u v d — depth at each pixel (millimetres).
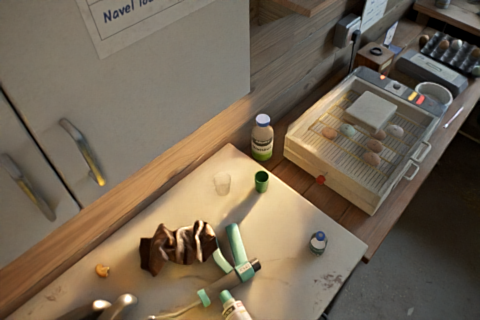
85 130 432
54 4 328
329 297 841
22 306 798
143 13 410
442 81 1478
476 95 1516
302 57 1260
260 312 813
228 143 1153
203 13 483
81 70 387
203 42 512
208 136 1050
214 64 556
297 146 1159
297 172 1205
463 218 2004
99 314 767
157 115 516
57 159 421
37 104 366
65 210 472
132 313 800
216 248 872
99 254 890
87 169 466
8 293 756
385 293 1712
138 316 796
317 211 995
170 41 463
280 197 1021
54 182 434
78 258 877
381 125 1106
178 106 541
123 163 513
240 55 596
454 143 2392
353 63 1531
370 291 1717
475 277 1773
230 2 513
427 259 1834
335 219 1091
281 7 865
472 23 1775
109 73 417
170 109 531
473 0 1949
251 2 888
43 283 822
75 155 439
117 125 467
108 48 398
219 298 831
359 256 912
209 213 979
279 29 1048
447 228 1959
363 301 1684
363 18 1378
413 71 1551
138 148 521
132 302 780
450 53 1681
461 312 1656
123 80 437
